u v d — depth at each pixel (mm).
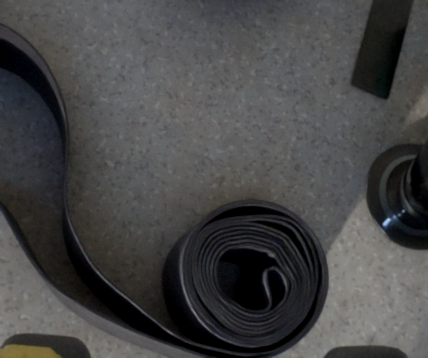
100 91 438
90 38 444
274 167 453
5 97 425
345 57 481
